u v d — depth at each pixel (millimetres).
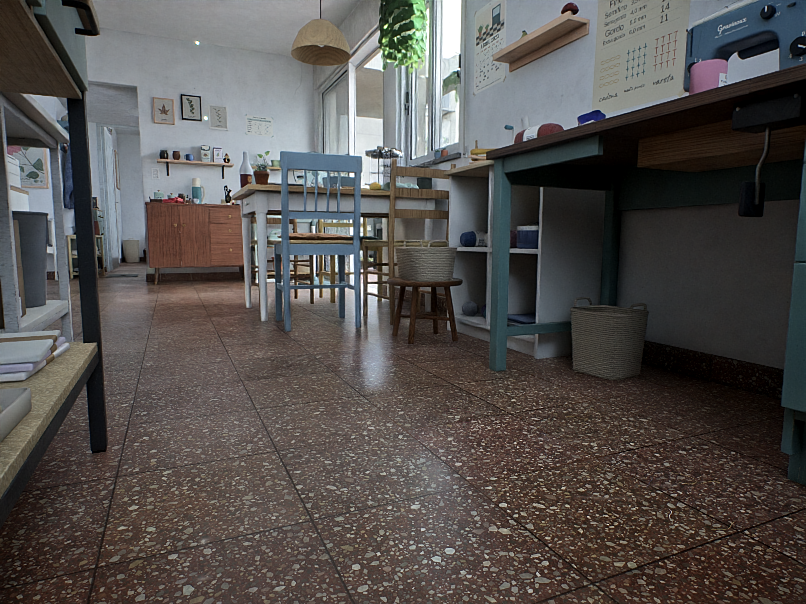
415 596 662
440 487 955
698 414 1368
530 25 2450
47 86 933
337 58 3355
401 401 1466
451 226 2579
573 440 1185
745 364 1582
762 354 1546
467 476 1001
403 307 3533
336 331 2588
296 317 3050
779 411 1396
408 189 2751
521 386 1624
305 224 6179
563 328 1922
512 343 2178
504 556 747
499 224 1746
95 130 7011
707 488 957
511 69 2578
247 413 1357
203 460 1067
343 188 3096
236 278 5907
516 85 2567
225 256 5437
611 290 1987
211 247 5371
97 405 1090
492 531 812
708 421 1315
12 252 1083
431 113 3490
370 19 4266
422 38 3330
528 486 961
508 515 859
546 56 2358
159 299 3928
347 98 5047
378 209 3111
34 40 717
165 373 1758
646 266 1910
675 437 1206
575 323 1795
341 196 3008
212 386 1606
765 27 1166
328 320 2942
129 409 1384
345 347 2202
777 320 1504
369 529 815
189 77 5499
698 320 1730
